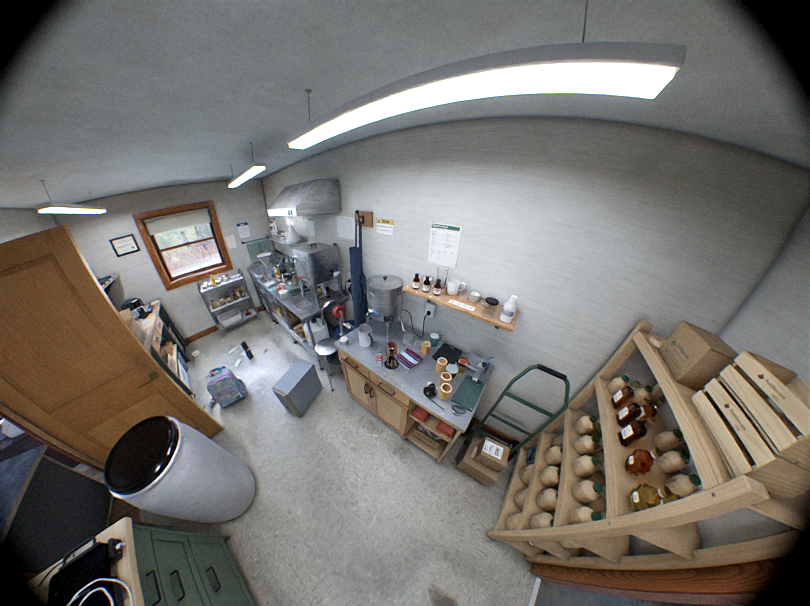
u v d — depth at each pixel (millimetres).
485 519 998
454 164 916
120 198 1172
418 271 1399
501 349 1219
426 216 1169
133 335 749
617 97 306
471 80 254
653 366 457
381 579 705
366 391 1539
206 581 379
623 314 677
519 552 780
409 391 1118
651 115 300
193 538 519
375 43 317
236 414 1584
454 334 1429
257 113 620
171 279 2020
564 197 676
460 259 1154
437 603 588
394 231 1378
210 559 501
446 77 269
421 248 1298
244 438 1399
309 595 585
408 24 254
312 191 1355
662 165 378
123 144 449
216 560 524
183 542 453
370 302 1388
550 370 870
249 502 953
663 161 370
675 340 408
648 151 391
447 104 639
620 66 120
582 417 828
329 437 1543
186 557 405
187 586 298
